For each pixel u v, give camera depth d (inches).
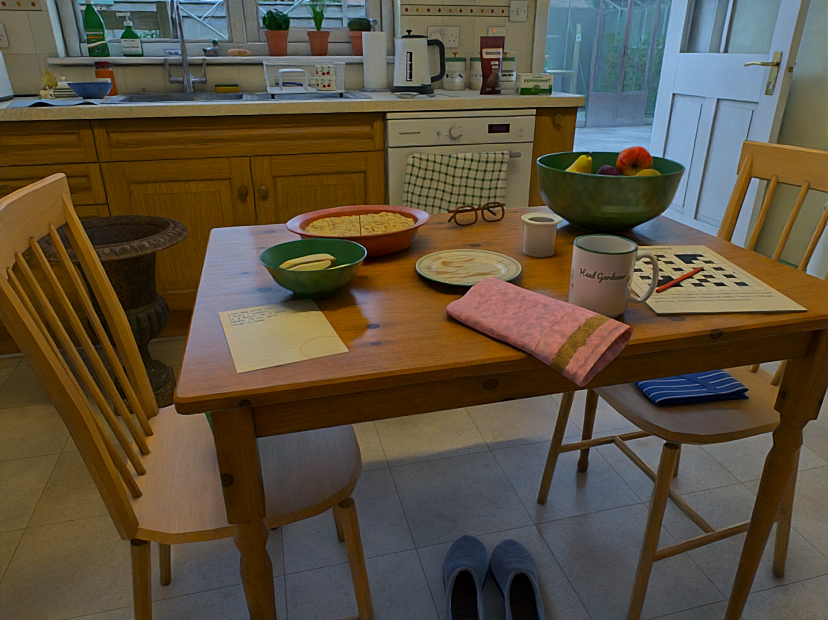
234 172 84.39
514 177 94.18
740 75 107.47
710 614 48.39
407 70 93.21
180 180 83.08
